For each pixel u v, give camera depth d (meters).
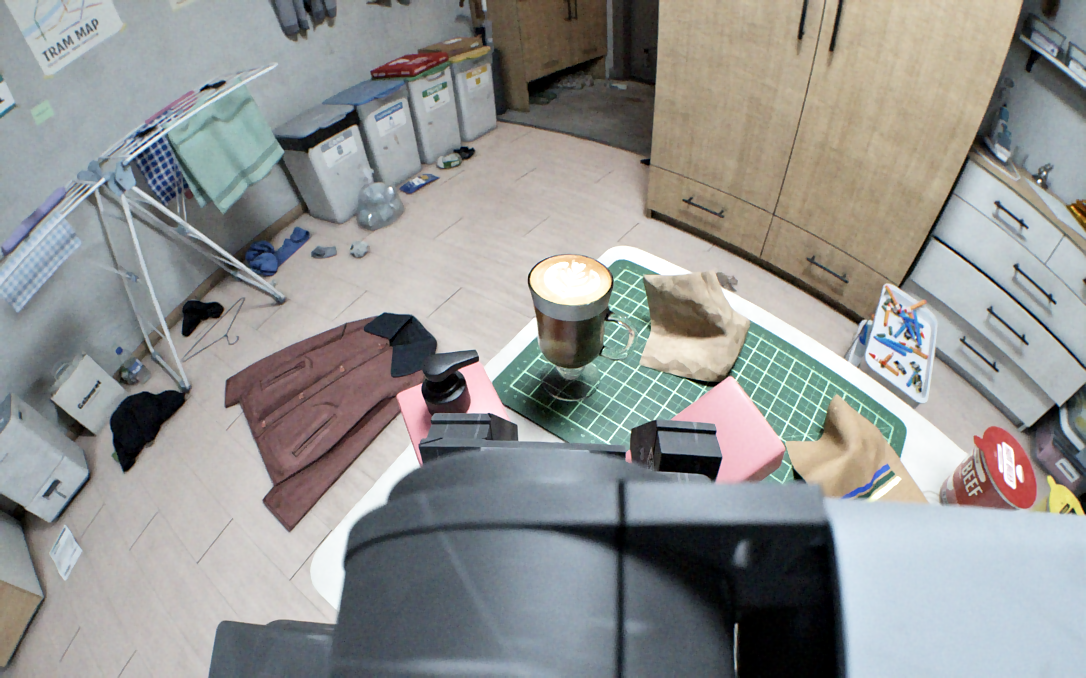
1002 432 0.331
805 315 1.412
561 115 2.167
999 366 1.053
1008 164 0.616
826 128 0.870
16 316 1.138
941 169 0.692
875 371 0.900
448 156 1.925
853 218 1.054
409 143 1.827
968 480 0.360
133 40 0.781
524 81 2.024
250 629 0.128
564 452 0.053
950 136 0.591
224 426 1.520
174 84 1.060
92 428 1.613
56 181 0.959
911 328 0.944
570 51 2.018
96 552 1.417
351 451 1.369
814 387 0.489
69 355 1.450
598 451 0.175
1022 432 1.137
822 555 0.053
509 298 1.557
